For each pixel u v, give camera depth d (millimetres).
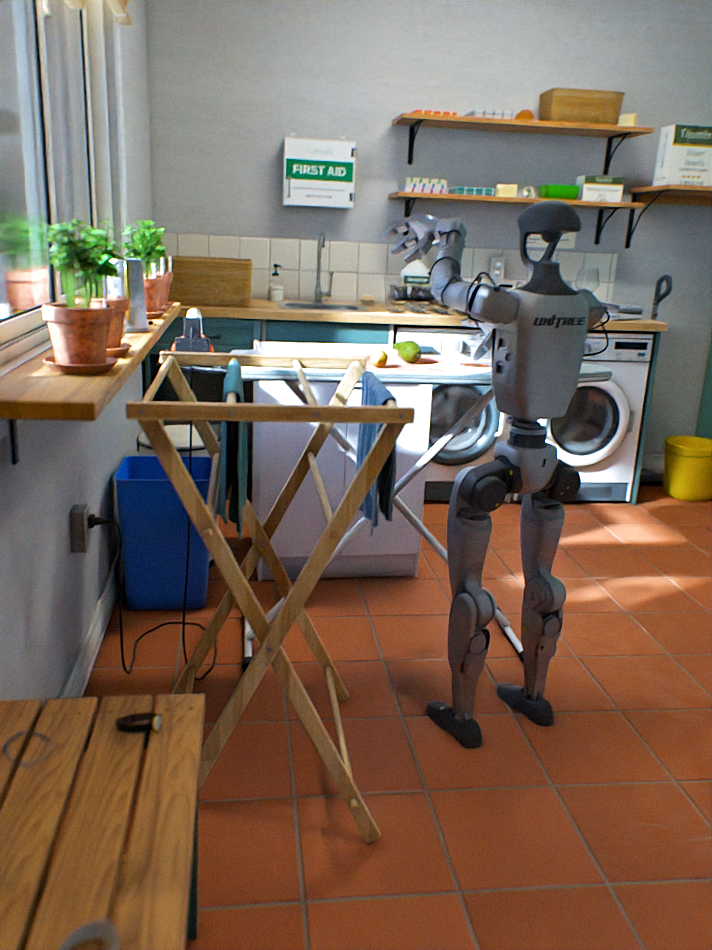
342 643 2613
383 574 3143
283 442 2901
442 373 2252
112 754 1278
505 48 4082
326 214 4182
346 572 3114
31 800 1172
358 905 1602
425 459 2459
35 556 1796
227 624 2704
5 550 1568
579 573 3266
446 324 3766
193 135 4005
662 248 4455
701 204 4398
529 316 1838
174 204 4078
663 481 4626
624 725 2243
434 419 4360
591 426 4311
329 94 4034
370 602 2915
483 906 1615
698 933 1584
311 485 2962
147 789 1203
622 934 1570
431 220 2133
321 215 4180
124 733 1332
